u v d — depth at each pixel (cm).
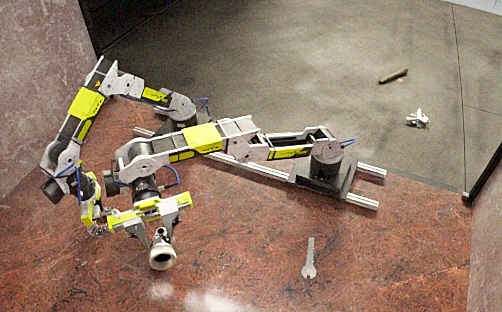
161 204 73.0
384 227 95.2
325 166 100.4
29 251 91.9
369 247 91.0
